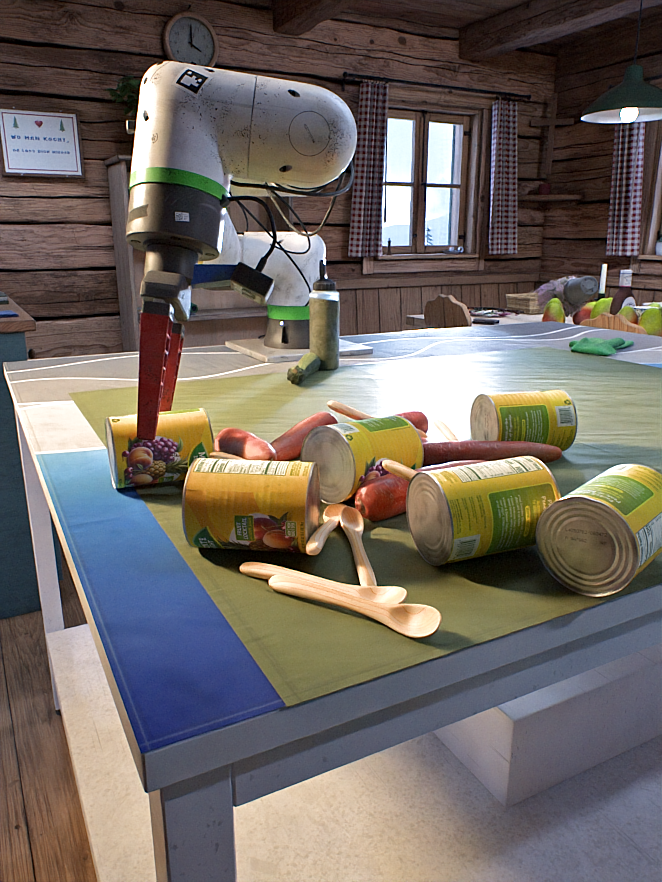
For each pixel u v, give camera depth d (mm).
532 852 1030
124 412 1041
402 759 1214
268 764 408
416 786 1154
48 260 3000
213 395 1151
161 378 675
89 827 1075
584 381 1255
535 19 3221
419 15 3460
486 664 460
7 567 2064
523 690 501
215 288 1528
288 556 571
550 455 730
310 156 715
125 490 723
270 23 3193
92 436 919
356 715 417
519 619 476
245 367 1401
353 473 634
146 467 699
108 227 3083
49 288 3031
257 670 422
